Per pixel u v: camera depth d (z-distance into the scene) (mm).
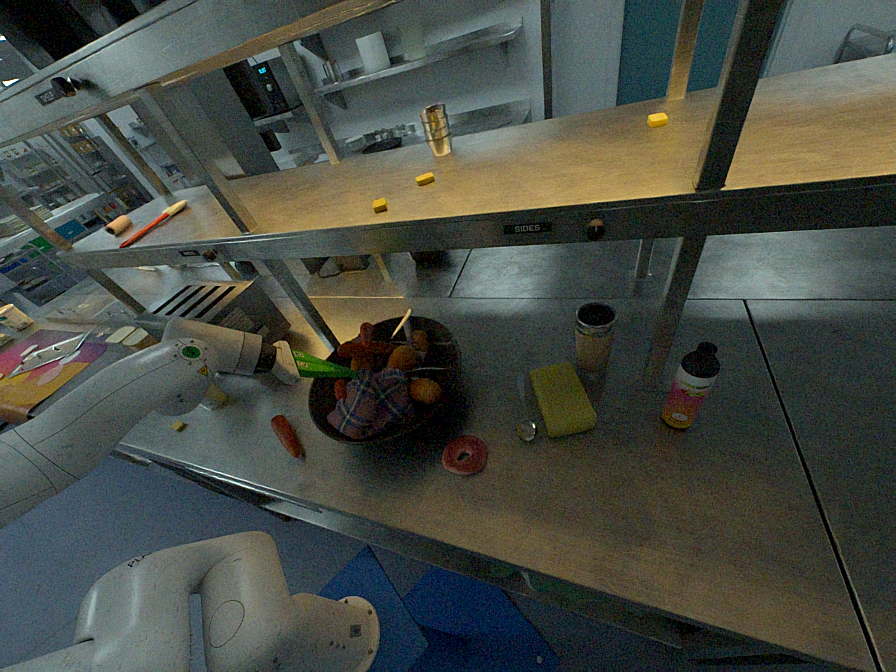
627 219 470
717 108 367
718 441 616
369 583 660
